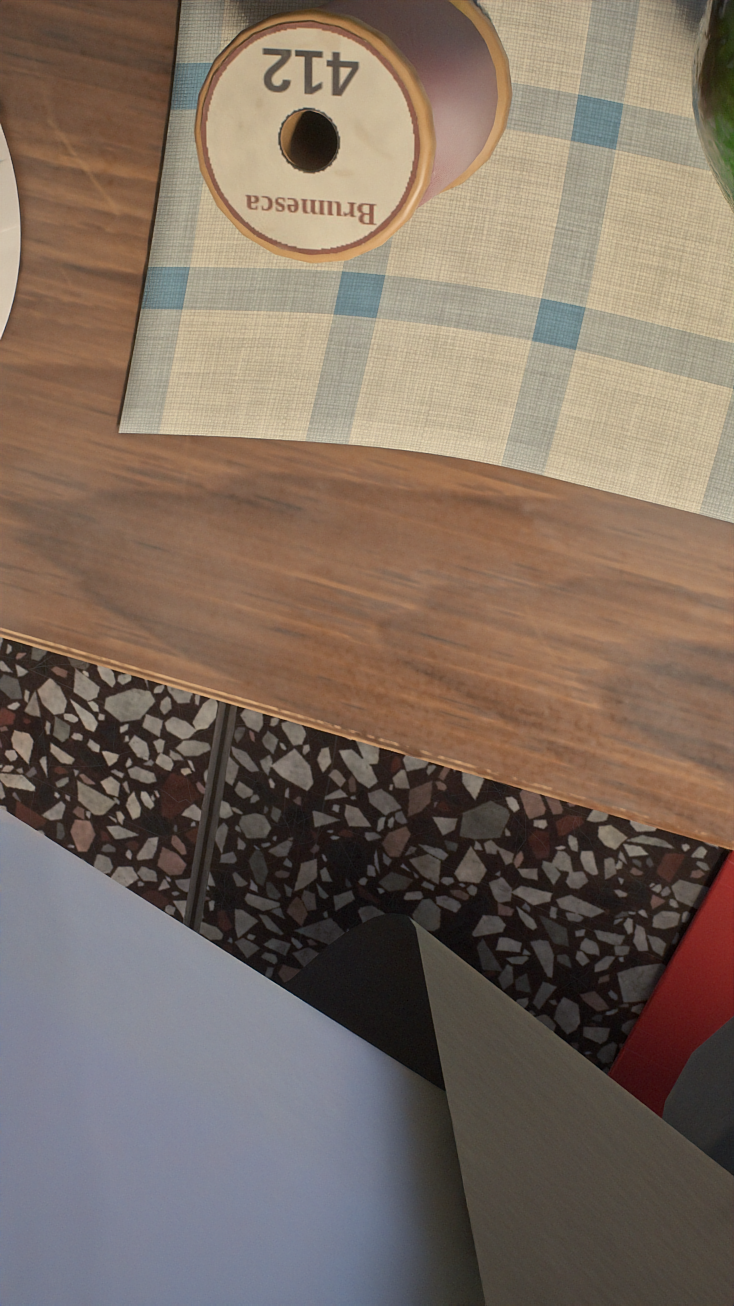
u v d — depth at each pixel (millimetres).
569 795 348
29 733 1282
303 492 339
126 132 324
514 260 316
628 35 299
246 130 271
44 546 355
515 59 305
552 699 342
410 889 1254
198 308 331
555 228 312
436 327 322
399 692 348
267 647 351
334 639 348
